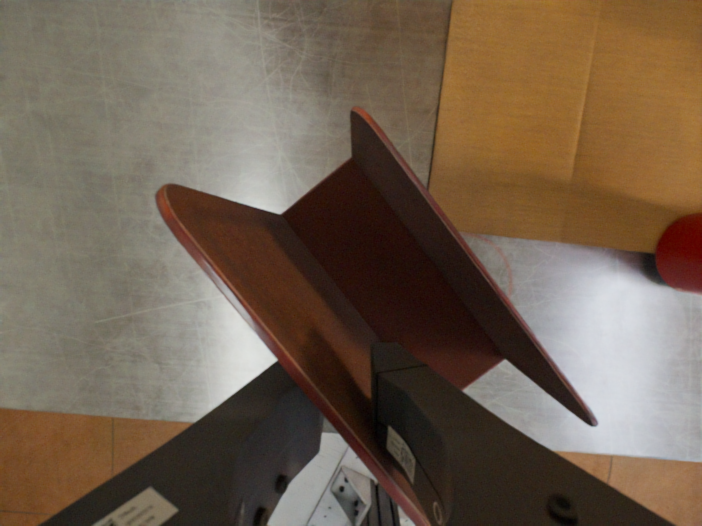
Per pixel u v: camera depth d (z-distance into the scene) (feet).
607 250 0.771
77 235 0.769
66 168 0.754
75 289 0.782
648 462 3.973
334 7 0.719
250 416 0.248
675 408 0.809
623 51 0.712
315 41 0.726
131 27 0.723
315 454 0.320
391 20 0.721
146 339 0.794
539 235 0.752
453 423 0.233
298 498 2.348
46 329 0.792
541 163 0.736
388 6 0.718
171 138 0.747
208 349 0.796
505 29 0.708
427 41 0.725
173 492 0.182
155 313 0.787
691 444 0.819
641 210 0.746
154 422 3.931
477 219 0.749
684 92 0.720
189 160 0.752
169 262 0.775
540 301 0.783
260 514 0.235
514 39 0.710
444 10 0.719
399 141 0.747
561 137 0.730
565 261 0.773
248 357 0.798
